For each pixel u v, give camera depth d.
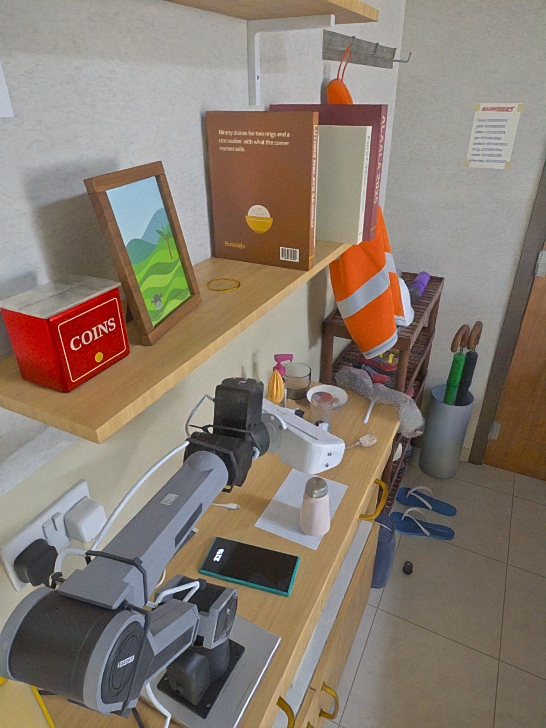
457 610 1.672
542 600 1.703
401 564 1.836
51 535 0.670
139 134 0.673
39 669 0.319
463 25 1.594
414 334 1.495
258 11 0.750
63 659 0.316
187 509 0.467
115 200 0.537
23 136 0.521
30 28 0.502
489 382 2.104
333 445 0.680
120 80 0.622
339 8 0.727
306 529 0.865
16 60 0.496
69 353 0.479
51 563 0.647
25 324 0.465
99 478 0.756
